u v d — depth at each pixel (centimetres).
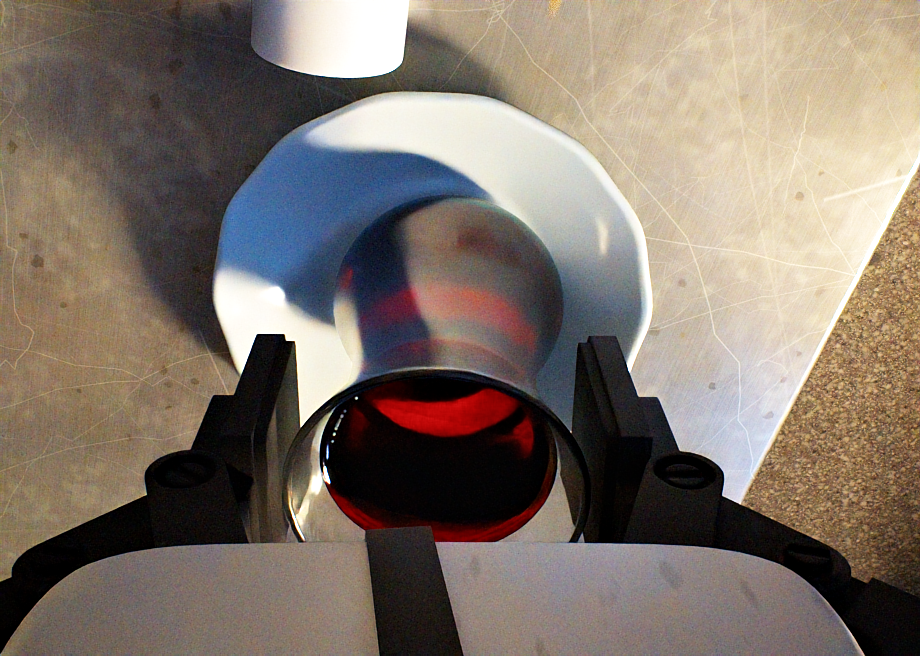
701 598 11.9
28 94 23.1
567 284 24.5
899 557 148.7
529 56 22.4
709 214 24.2
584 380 18.9
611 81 22.7
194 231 24.7
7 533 29.6
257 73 22.7
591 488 17.9
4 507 29.2
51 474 28.5
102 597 11.8
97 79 22.9
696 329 25.8
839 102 22.8
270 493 16.7
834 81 22.6
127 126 23.4
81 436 27.8
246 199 22.4
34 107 23.2
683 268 25.0
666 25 22.0
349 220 24.1
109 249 25.0
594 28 22.1
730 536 15.2
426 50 22.4
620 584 12.1
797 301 25.3
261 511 16.7
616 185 23.9
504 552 12.7
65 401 27.3
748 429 27.3
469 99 21.2
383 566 12.2
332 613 11.4
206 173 23.9
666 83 22.7
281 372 18.2
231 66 22.7
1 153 23.8
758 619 11.6
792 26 22.0
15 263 25.2
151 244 24.9
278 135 23.5
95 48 22.5
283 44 19.0
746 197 24.0
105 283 25.5
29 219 24.6
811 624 11.6
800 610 11.9
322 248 24.4
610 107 23.0
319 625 11.2
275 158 21.9
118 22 22.2
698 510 14.8
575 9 21.9
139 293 25.6
